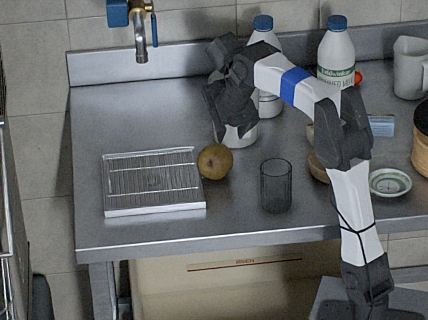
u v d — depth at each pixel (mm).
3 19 2871
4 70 2818
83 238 2487
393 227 2519
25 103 3006
